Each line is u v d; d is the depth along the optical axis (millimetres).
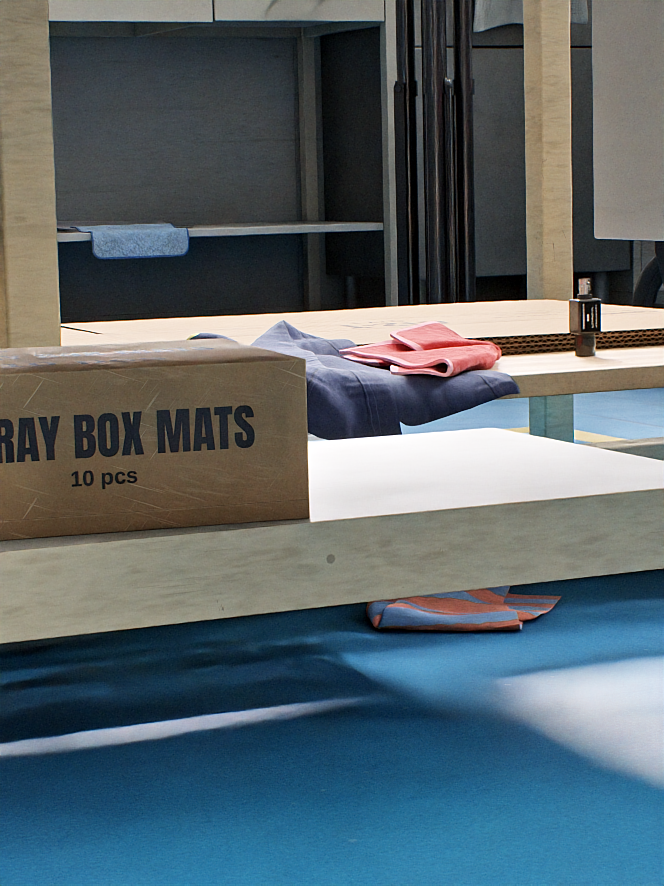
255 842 1073
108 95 4863
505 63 4738
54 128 4820
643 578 1733
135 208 4915
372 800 1139
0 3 1451
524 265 4806
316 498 1239
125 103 4881
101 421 1128
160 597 1099
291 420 1159
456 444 1468
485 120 4731
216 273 5011
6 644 1546
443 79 3606
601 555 1205
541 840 1065
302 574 1131
